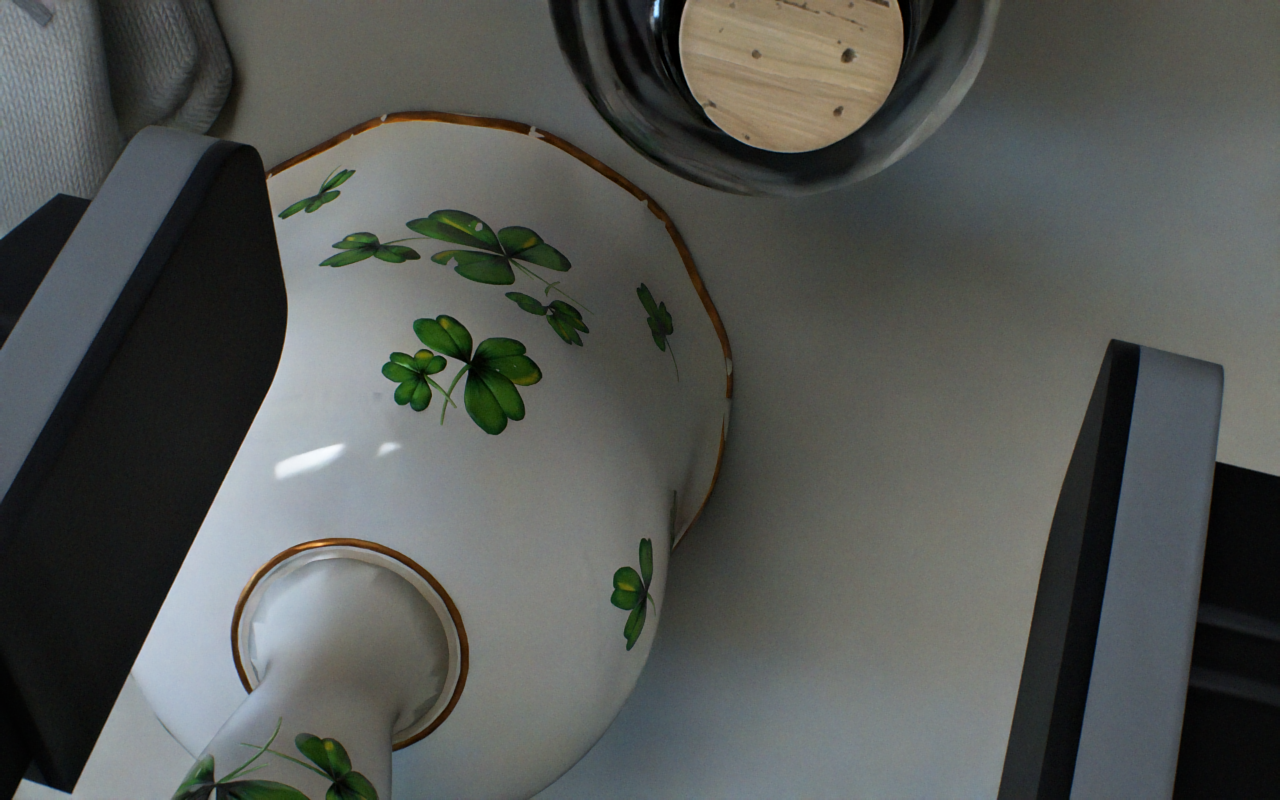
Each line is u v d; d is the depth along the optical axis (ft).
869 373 0.788
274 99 0.757
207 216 0.375
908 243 0.768
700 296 0.771
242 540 0.571
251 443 0.571
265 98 0.757
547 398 0.590
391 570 0.569
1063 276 0.770
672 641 0.835
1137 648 0.313
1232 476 0.351
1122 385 0.347
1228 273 0.767
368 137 0.746
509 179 0.720
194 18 0.727
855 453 0.801
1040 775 0.299
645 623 0.616
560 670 0.591
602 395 0.617
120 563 0.371
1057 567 0.366
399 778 0.599
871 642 0.832
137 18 0.706
